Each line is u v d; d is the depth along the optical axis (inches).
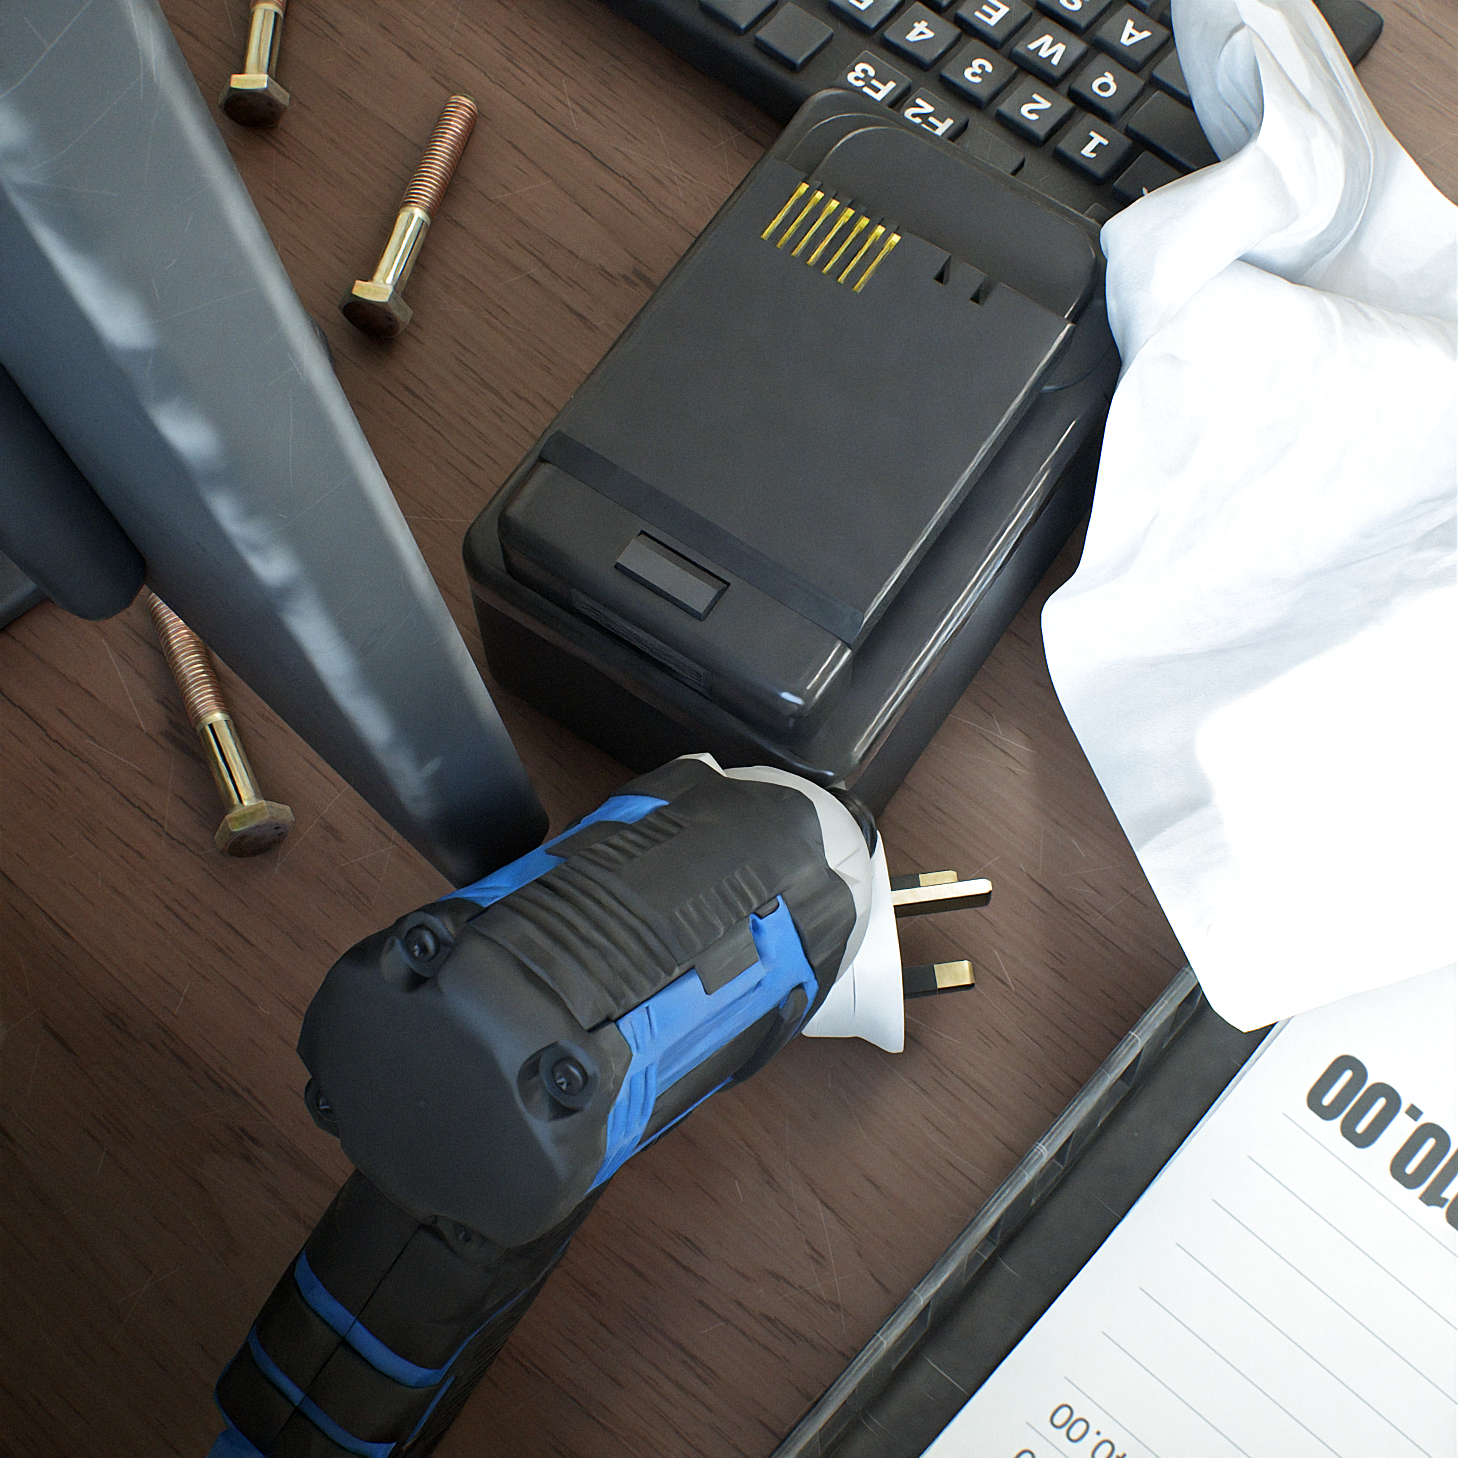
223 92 27.79
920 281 23.23
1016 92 27.21
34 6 9.40
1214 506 24.94
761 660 22.01
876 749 22.99
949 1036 24.35
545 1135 17.16
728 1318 23.40
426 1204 17.77
